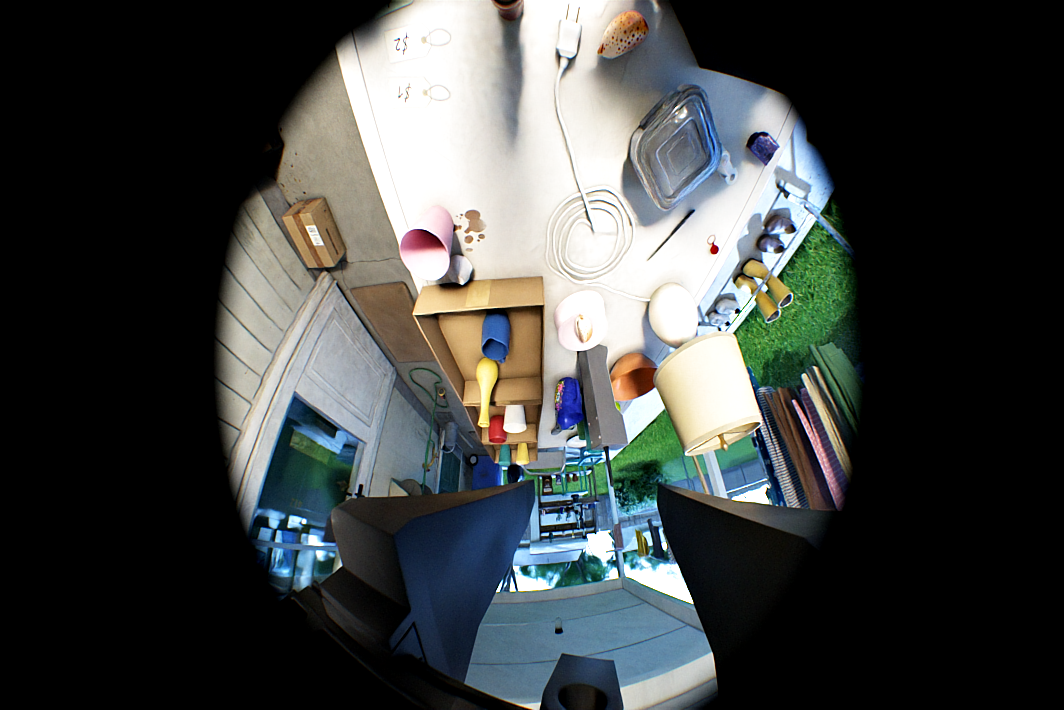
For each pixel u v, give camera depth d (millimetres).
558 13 174
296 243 838
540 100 245
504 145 284
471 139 273
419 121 245
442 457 2936
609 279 476
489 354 507
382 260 1152
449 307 416
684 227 384
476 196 334
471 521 61
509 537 80
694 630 1806
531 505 102
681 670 1132
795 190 872
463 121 255
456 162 293
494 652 2044
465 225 368
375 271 1197
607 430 503
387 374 1791
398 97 218
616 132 275
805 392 928
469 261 422
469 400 699
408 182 302
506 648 2140
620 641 2036
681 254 430
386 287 1280
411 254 323
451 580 51
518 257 425
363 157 762
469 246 399
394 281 1269
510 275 455
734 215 357
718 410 308
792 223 965
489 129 267
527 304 418
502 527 76
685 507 65
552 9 171
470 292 436
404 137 256
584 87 235
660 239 405
